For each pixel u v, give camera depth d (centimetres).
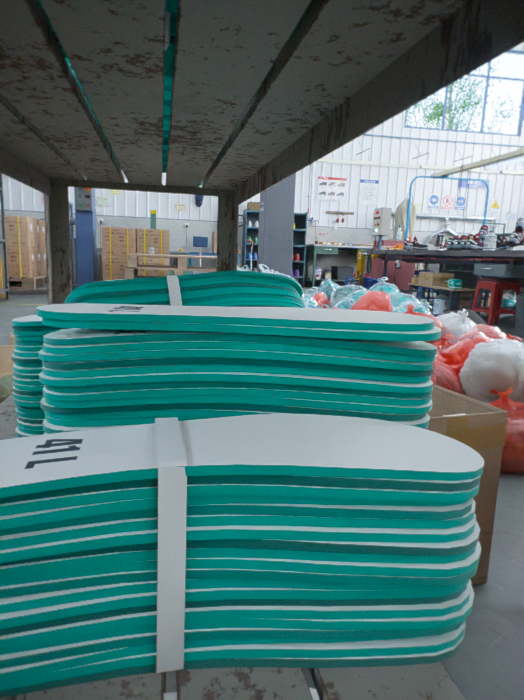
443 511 24.3
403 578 23.9
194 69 33.1
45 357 32.4
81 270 716.9
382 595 24.5
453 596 25.6
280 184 594.7
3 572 22.0
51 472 21.8
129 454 23.6
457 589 25.4
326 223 1061.0
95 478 21.6
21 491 20.9
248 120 45.2
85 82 36.7
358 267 810.1
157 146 58.2
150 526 22.9
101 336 32.2
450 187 1095.1
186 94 38.4
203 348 32.9
